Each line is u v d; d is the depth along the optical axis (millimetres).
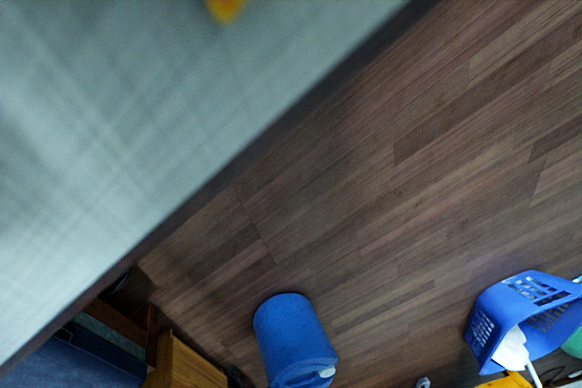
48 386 640
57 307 130
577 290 996
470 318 1355
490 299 1181
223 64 74
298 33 71
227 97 79
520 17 540
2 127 77
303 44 73
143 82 74
